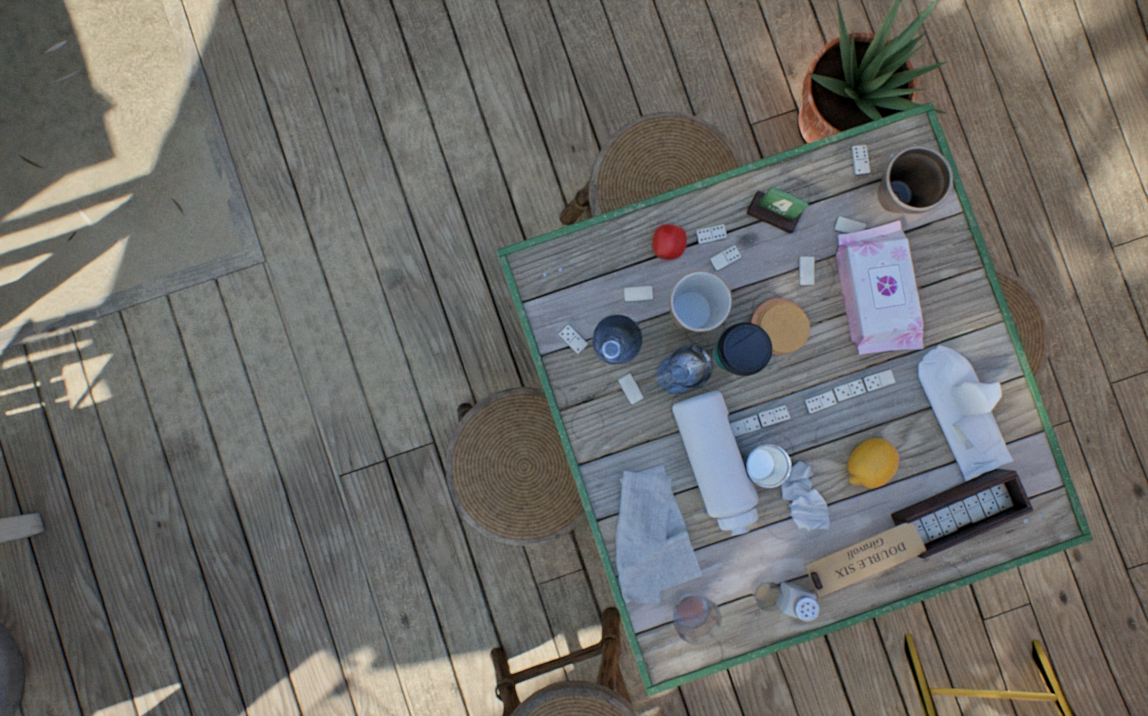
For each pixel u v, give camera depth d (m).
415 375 2.114
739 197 1.390
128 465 2.101
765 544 1.358
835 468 1.365
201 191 2.138
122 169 2.145
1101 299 2.124
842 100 1.925
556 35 2.161
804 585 1.355
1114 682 2.075
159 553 2.089
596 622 2.080
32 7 2.164
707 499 1.294
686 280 1.293
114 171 2.145
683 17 2.163
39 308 2.121
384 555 2.088
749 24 2.163
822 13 2.165
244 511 2.095
